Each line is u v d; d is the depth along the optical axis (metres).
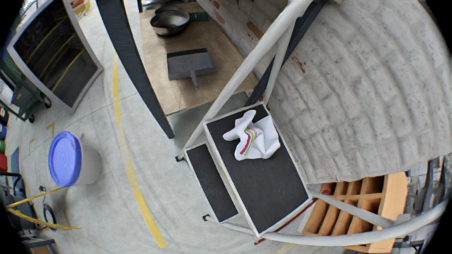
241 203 0.326
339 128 0.445
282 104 0.722
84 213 0.518
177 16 0.831
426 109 0.101
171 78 0.675
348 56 0.318
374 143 0.312
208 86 0.710
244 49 0.834
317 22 0.358
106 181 0.648
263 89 0.734
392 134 0.240
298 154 0.726
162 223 0.638
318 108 0.517
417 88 0.121
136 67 0.273
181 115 0.885
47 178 0.479
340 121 0.439
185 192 0.730
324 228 0.546
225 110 0.948
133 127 0.801
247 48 0.804
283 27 0.168
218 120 0.393
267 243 0.677
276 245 0.675
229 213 0.518
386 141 0.266
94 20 1.157
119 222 0.576
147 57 0.721
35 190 0.362
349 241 0.121
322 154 0.565
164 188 0.716
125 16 0.162
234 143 0.378
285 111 0.720
